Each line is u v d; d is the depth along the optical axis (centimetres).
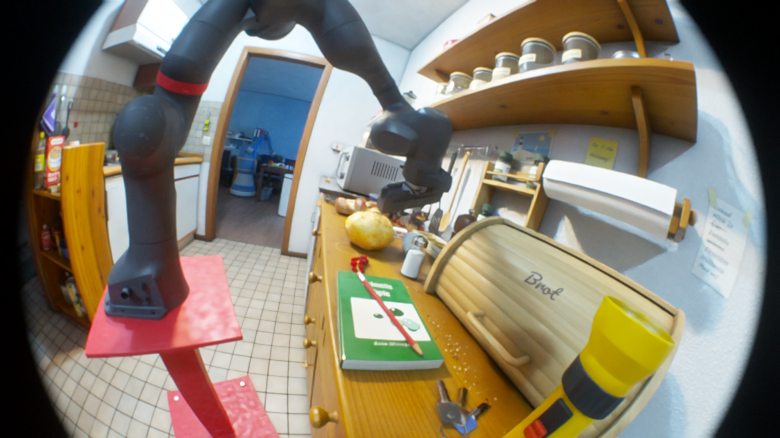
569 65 20.6
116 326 15.2
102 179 36.7
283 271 181.2
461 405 16.3
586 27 20.4
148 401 35.4
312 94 382.6
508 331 22.1
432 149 42.4
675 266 15.0
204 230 170.7
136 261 20.4
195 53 15.3
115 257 55.4
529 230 32.3
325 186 113.4
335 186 126.9
